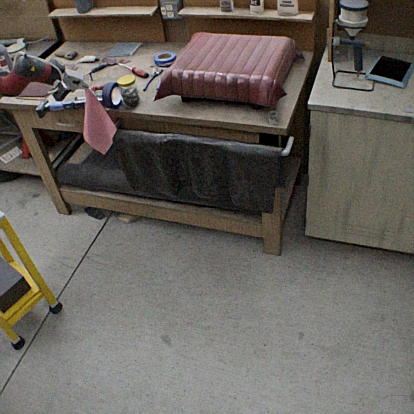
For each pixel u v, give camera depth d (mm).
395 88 1837
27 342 2195
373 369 1919
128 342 2152
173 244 2561
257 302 2239
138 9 2311
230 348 2078
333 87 1878
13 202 2964
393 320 2076
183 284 2362
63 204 2747
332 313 2147
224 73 1831
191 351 2088
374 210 2100
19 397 1983
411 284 2202
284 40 1993
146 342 2143
